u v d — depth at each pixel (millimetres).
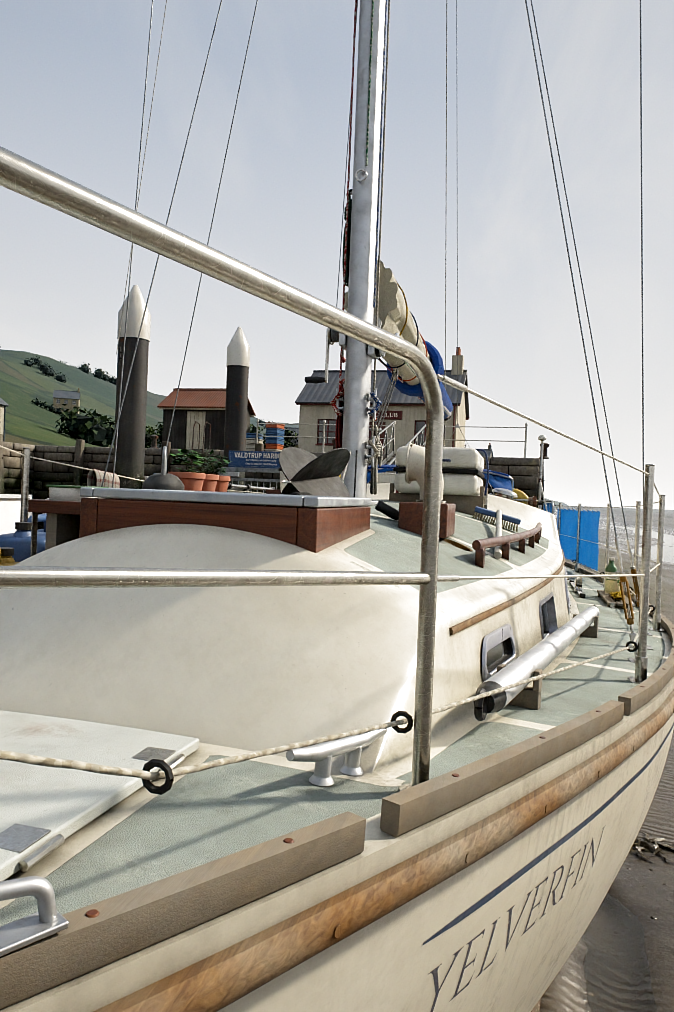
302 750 1002
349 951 833
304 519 1515
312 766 1106
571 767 1327
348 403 3017
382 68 3051
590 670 2191
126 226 593
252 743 1162
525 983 1424
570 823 1360
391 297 3230
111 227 587
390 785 1063
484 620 1712
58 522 1916
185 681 1269
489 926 1133
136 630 1371
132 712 1233
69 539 1966
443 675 1427
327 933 761
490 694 1295
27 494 2621
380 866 862
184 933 655
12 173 514
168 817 882
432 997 1026
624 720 1621
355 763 1090
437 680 1394
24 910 662
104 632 1379
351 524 1819
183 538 1541
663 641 3037
